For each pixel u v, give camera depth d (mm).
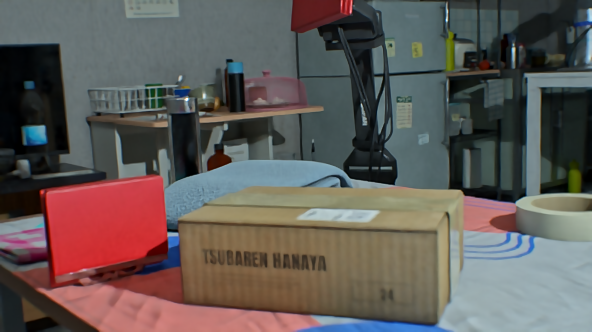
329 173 867
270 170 870
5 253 714
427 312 483
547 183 4311
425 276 479
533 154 3115
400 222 490
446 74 3788
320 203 561
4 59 2576
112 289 597
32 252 691
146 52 3120
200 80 3305
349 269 497
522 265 613
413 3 3305
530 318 491
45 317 2560
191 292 545
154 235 641
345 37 1216
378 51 3191
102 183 610
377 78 3206
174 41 3201
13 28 2756
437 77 3462
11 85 2600
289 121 3662
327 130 3509
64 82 2903
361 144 1341
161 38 3159
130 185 623
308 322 502
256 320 510
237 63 2743
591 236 678
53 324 2581
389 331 479
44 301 604
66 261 596
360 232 490
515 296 536
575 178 4363
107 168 2897
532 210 709
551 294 537
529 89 3087
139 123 2578
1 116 2588
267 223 512
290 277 513
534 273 590
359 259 493
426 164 3473
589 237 678
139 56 3100
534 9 4936
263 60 3521
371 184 1039
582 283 559
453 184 4344
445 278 505
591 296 529
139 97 3119
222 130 2728
